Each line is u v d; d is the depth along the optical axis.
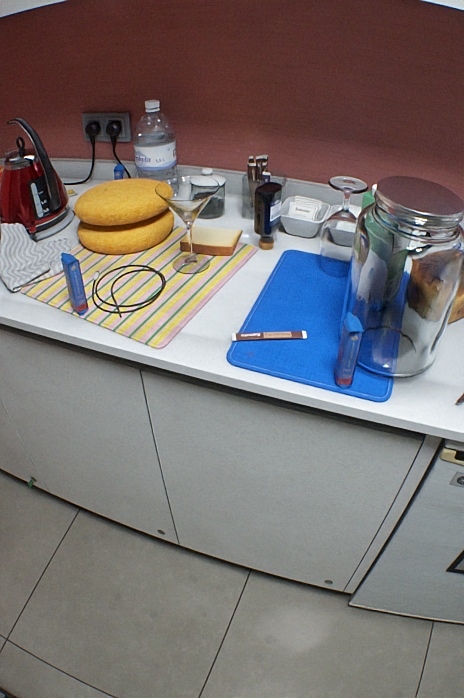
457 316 0.835
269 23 0.896
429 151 0.980
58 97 1.175
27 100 1.205
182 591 1.308
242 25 0.917
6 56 1.112
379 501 0.868
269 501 0.989
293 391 0.722
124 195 0.950
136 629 1.206
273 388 0.729
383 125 0.980
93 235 0.981
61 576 1.315
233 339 0.793
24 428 1.183
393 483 0.819
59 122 1.232
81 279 0.808
